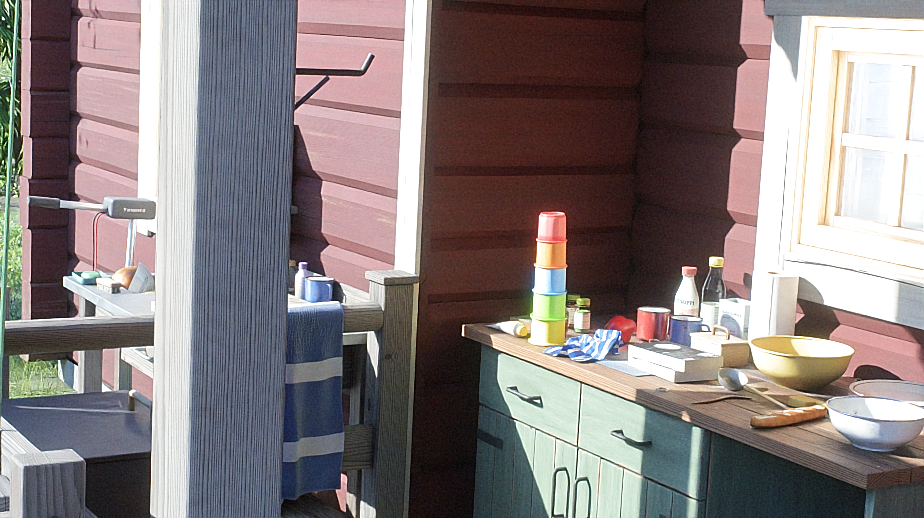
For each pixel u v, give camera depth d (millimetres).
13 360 6992
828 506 3716
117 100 6435
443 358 4389
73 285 4850
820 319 4024
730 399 3592
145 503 3187
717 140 4331
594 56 4493
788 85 4035
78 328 3761
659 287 4557
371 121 4540
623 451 3740
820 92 3976
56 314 7103
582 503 3897
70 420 3376
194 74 1719
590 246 4590
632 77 4574
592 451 3849
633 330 4145
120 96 6401
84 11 6795
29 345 3701
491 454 4259
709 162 4343
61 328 3741
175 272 1788
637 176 4626
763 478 3593
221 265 1763
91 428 3321
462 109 4296
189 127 1735
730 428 3371
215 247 1756
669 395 3601
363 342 4295
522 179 4432
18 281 9786
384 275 4184
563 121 4473
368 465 4260
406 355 4237
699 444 3496
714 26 4305
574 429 3912
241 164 1757
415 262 4292
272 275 1797
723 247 4305
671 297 4509
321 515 4430
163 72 1799
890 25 3753
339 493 4789
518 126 4397
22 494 1698
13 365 7434
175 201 1780
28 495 1700
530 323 4284
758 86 4161
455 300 4404
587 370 3822
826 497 3708
